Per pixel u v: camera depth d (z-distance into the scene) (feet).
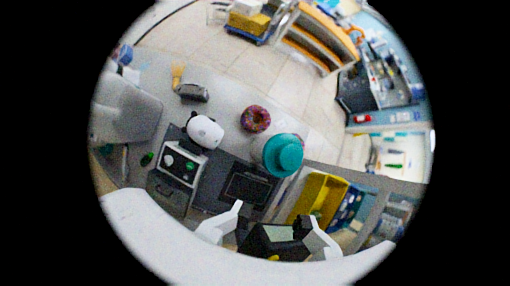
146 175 0.791
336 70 4.371
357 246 0.299
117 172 0.536
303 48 4.219
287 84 4.776
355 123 5.653
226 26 3.194
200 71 1.013
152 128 0.784
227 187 1.113
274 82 4.553
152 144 0.843
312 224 0.183
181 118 0.971
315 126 5.332
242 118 1.073
